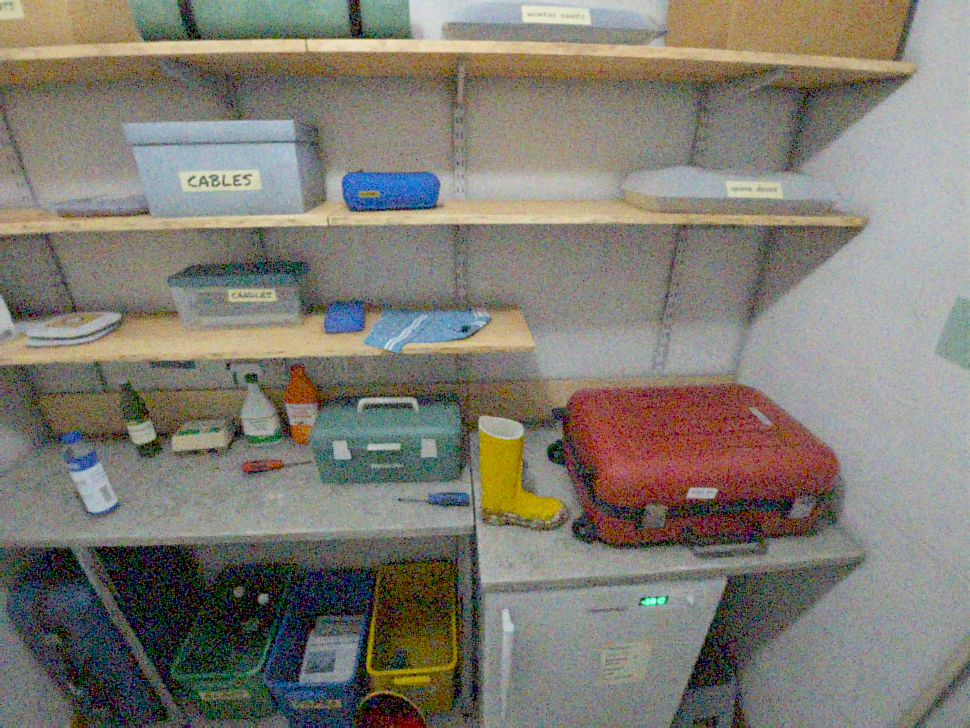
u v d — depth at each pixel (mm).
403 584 1714
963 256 767
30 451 1293
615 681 1127
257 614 1748
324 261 1213
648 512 915
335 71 965
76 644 1179
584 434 1054
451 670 1365
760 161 1174
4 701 1159
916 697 853
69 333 998
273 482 1191
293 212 901
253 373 1255
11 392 1238
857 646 996
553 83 1066
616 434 1008
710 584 985
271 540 1042
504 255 1240
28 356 959
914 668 860
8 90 986
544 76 1028
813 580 1132
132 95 1013
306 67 905
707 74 951
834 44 809
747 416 1076
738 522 969
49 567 1205
